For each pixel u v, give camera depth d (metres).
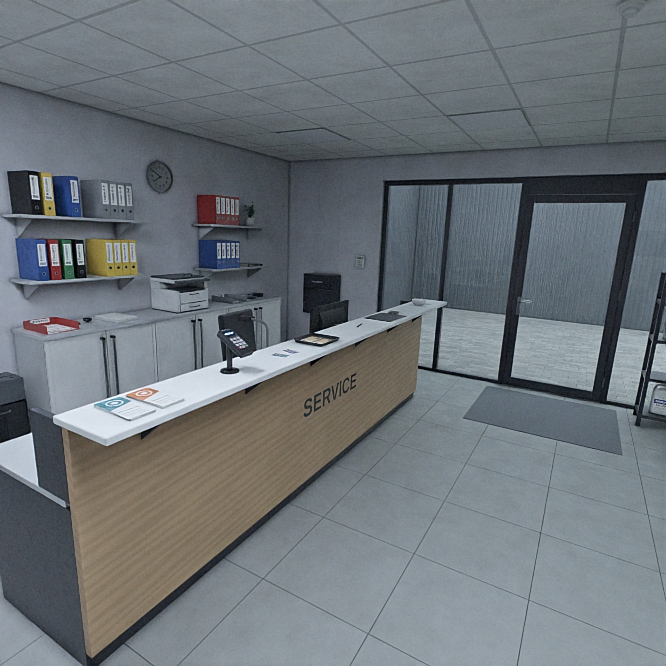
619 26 2.071
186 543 2.091
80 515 1.595
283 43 2.399
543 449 3.784
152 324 4.158
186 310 4.509
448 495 3.053
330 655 1.861
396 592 2.204
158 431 1.849
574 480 3.308
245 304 5.240
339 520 2.741
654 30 2.096
